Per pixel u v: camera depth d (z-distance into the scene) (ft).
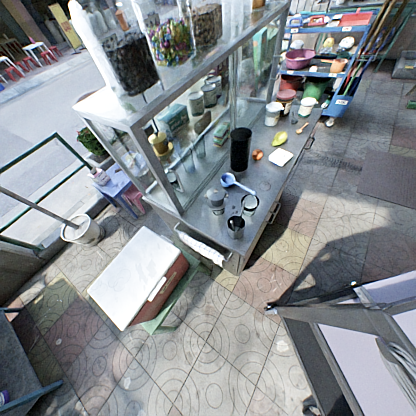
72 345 4.259
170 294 3.242
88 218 5.436
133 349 4.014
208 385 3.483
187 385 3.533
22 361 3.802
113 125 1.384
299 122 3.296
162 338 4.040
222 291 4.380
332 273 4.207
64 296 4.970
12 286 5.157
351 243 4.510
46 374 4.020
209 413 3.272
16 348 3.965
